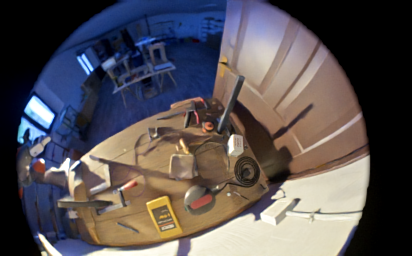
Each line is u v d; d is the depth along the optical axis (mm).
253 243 196
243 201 454
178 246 348
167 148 529
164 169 500
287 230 153
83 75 1112
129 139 549
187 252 282
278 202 280
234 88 259
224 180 484
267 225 239
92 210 421
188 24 2161
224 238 300
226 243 262
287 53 118
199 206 317
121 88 1147
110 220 416
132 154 522
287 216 207
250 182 473
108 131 1509
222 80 615
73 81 786
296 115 299
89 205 277
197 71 1973
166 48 2953
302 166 378
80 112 1191
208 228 452
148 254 304
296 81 190
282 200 270
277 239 151
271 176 703
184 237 431
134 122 1531
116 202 449
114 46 1776
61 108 712
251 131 698
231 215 465
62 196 424
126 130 568
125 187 449
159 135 520
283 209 218
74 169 475
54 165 619
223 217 436
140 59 1846
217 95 791
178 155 511
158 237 407
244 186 468
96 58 1402
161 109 1589
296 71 152
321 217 75
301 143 343
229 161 476
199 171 468
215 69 2031
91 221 397
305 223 119
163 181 484
